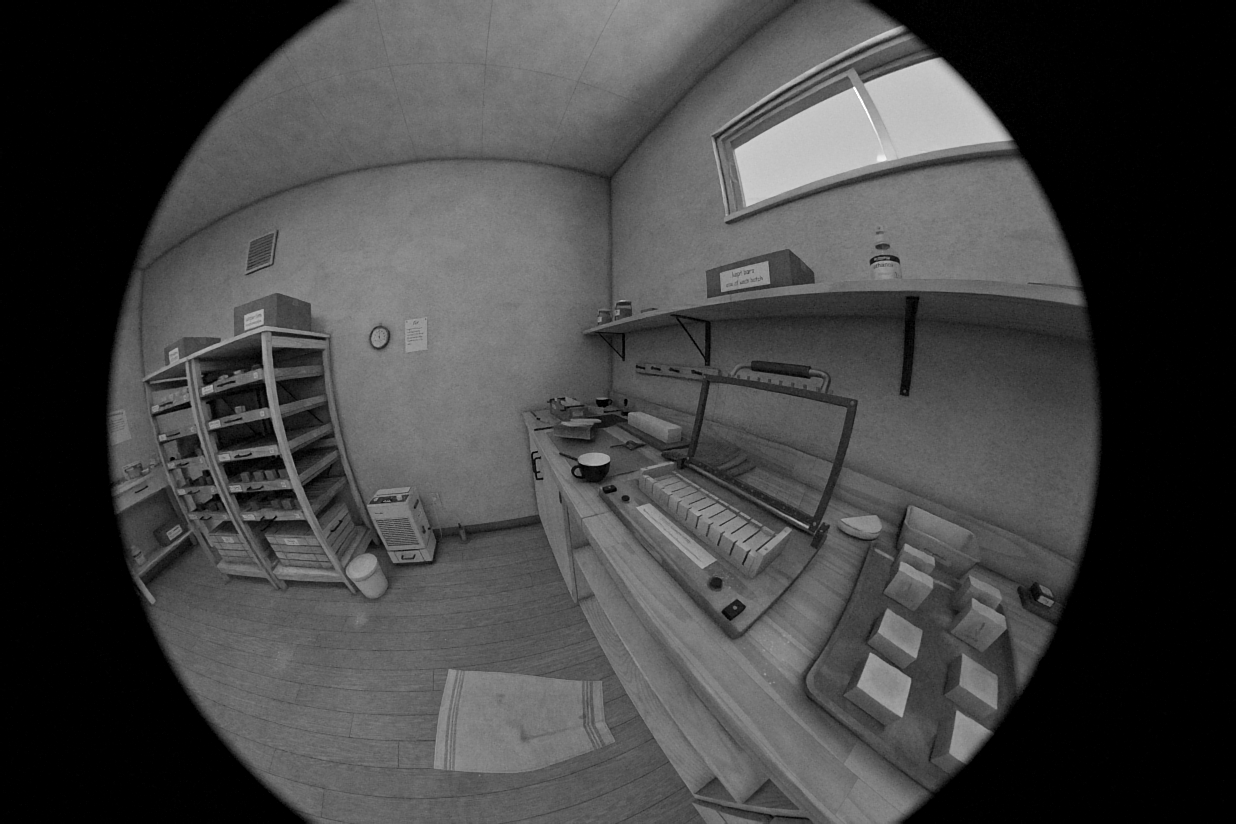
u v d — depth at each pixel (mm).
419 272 996
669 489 501
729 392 817
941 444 200
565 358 1528
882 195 175
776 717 89
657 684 351
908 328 242
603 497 543
